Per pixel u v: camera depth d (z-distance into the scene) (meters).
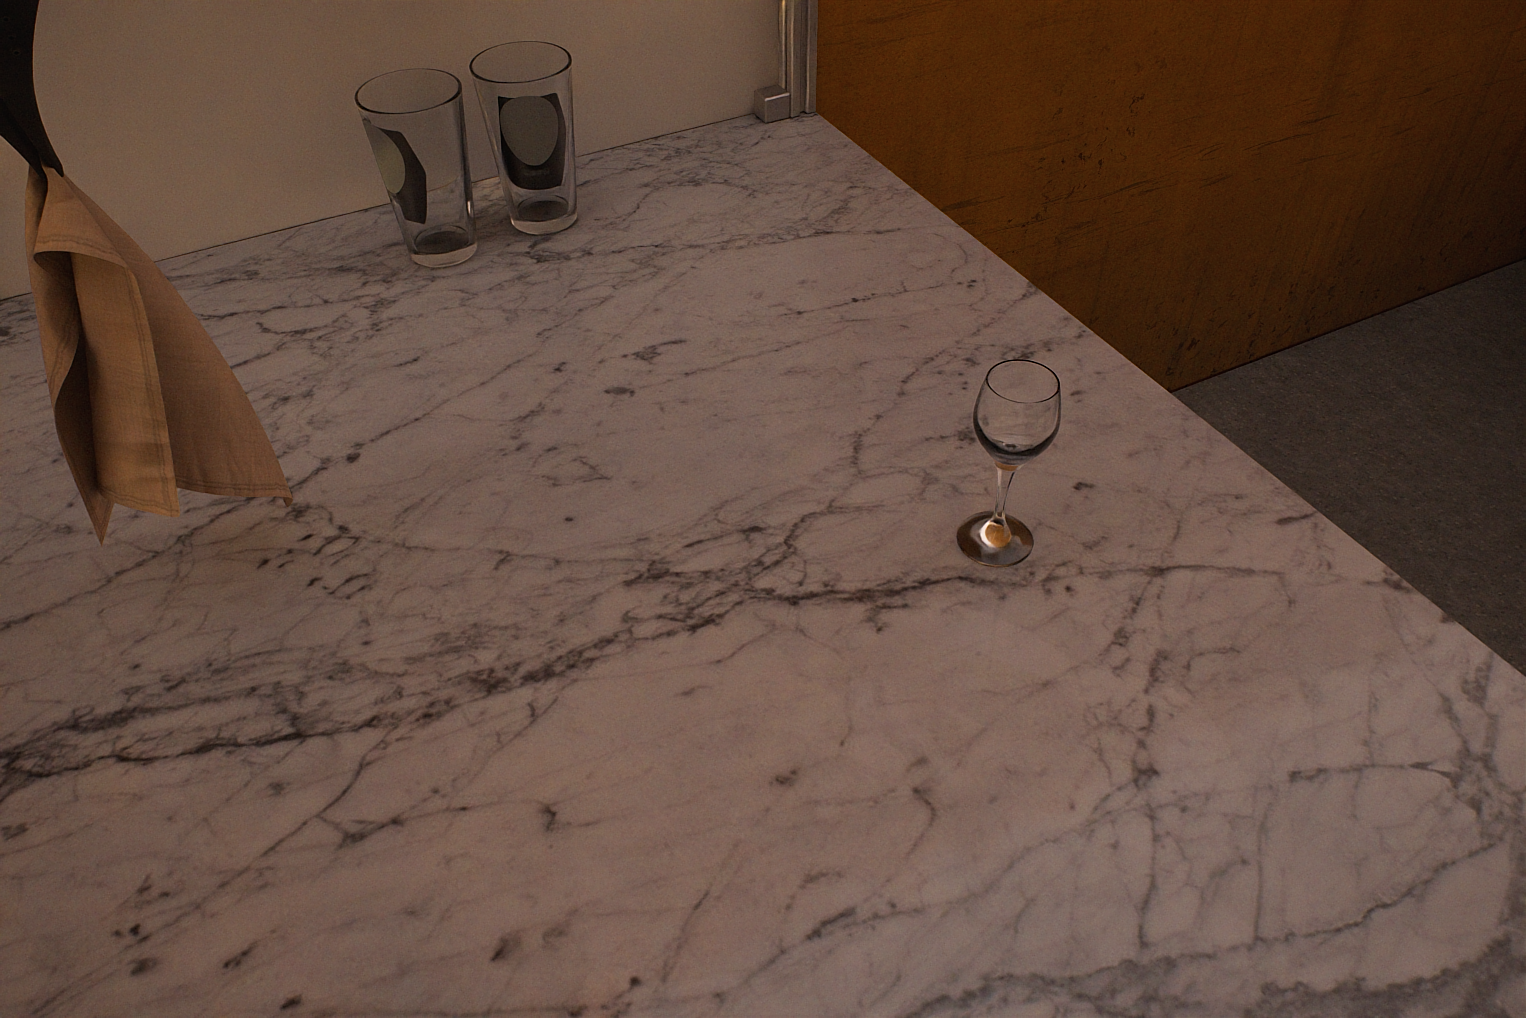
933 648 0.721
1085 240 1.691
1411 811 0.634
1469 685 0.694
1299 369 2.069
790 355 0.939
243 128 1.020
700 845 0.627
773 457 0.851
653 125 1.203
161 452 0.616
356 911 0.603
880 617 0.740
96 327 0.588
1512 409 1.981
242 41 0.977
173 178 1.019
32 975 0.580
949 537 0.789
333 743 0.678
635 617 0.743
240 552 0.790
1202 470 0.833
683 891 0.608
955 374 0.917
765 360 0.934
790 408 0.891
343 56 1.022
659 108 1.194
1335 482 1.858
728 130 1.221
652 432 0.873
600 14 1.105
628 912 0.600
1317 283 2.037
